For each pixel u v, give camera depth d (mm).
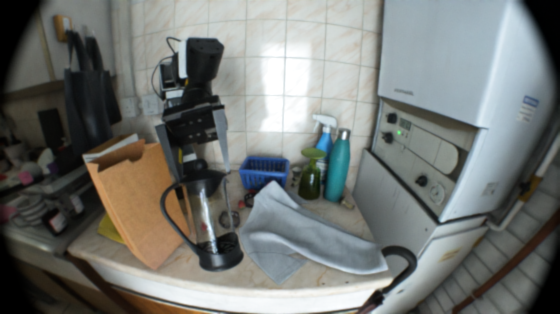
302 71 656
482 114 221
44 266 376
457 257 408
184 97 283
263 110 721
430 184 388
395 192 531
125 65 573
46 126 655
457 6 213
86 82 406
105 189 231
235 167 829
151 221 334
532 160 261
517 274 259
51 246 288
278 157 812
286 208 575
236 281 352
